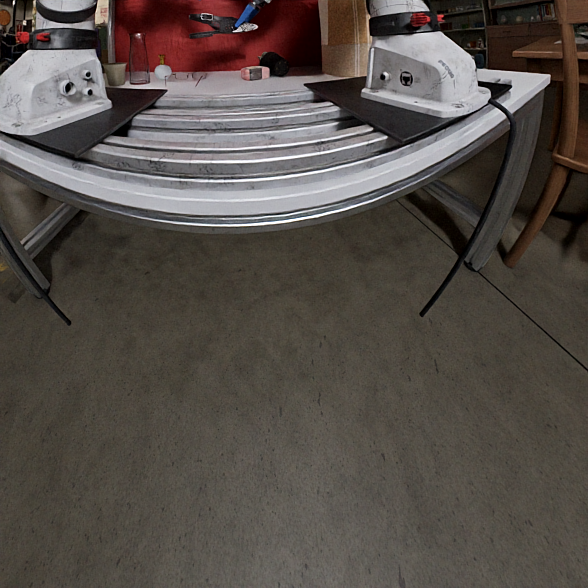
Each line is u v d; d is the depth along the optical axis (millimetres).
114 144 178
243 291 261
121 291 216
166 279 296
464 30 2041
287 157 151
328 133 184
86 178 145
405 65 214
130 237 469
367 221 462
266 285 277
